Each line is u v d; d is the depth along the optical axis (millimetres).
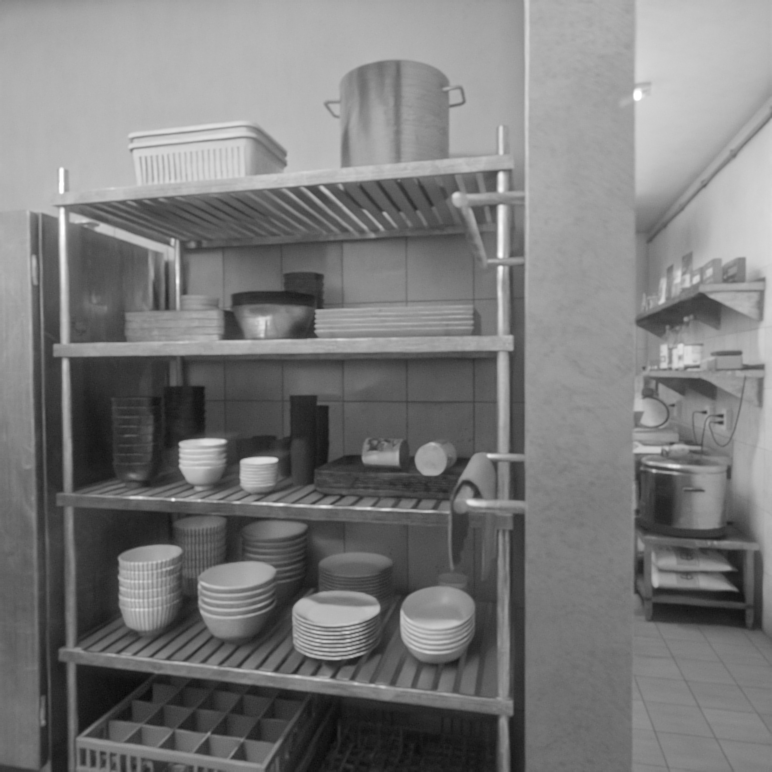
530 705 684
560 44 659
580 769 673
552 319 668
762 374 2912
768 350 2870
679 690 2391
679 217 4492
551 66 662
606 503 660
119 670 1704
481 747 1710
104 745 1427
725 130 3238
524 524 1717
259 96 1867
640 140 3372
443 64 1736
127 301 1739
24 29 2056
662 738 2079
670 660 2640
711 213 3733
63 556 1496
